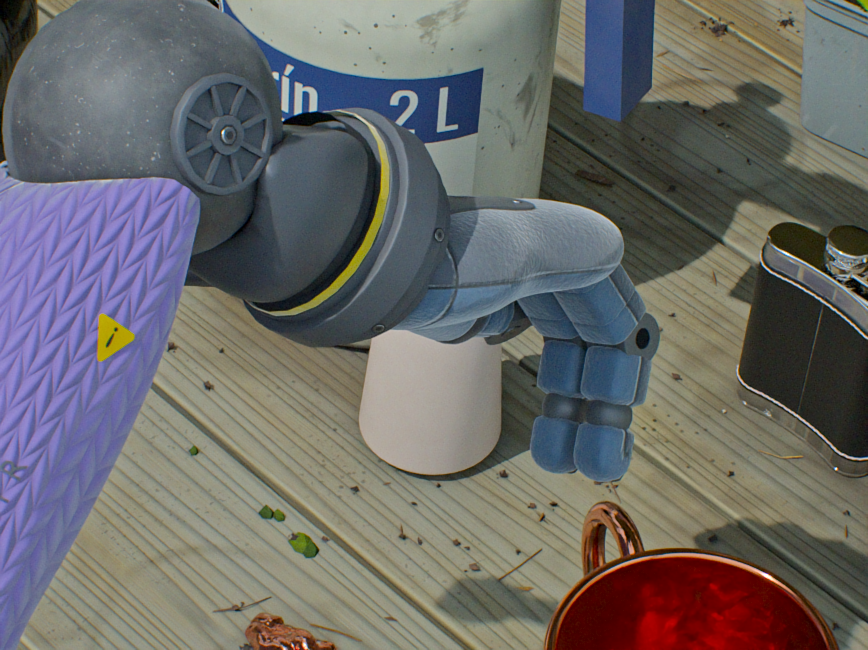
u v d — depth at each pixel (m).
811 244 0.938
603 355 0.747
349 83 0.907
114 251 0.574
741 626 0.807
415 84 0.906
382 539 0.929
